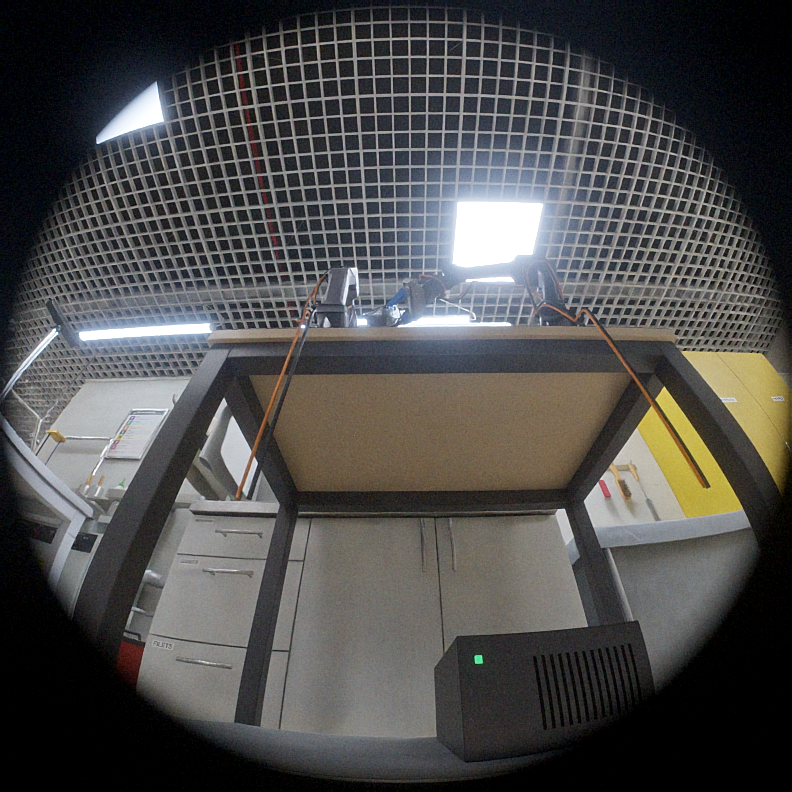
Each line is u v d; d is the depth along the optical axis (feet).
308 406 2.616
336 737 1.872
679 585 3.294
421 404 2.597
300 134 7.999
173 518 5.978
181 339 12.424
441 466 3.179
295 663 2.815
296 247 7.889
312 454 3.053
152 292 8.590
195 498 4.842
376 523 3.792
